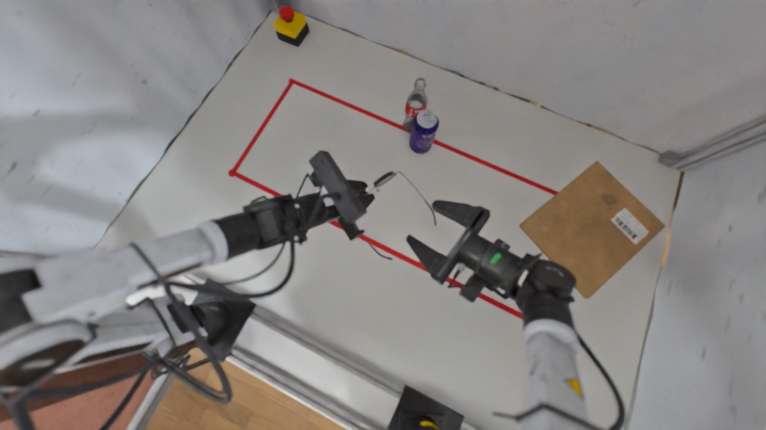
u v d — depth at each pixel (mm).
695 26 503
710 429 472
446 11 681
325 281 678
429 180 746
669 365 572
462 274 682
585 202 724
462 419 579
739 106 585
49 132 535
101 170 650
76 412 910
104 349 348
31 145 521
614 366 628
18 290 246
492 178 747
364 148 771
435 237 706
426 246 508
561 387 285
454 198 733
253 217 412
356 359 633
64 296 252
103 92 589
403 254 695
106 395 1000
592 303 663
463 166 756
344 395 615
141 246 313
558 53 656
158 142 747
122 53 590
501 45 699
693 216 664
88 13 515
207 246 355
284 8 801
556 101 769
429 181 745
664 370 577
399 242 703
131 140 675
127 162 690
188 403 1253
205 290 311
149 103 679
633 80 632
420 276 681
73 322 260
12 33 445
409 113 697
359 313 659
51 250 621
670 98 633
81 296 258
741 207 573
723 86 562
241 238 381
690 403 513
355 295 670
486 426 599
